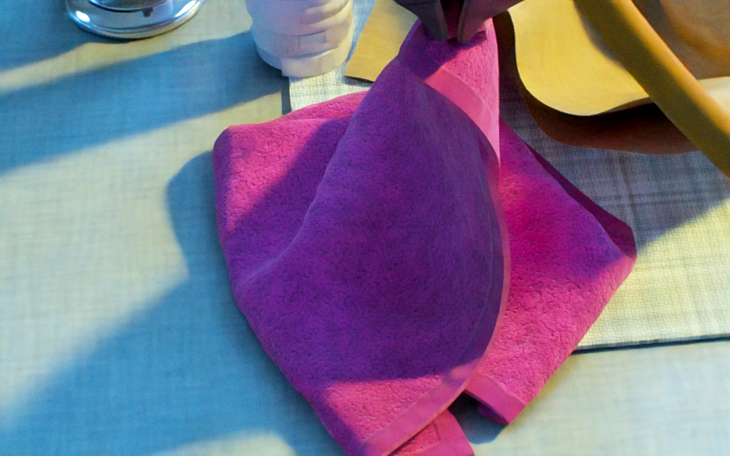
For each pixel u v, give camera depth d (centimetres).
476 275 53.6
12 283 57.4
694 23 61.6
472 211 53.7
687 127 29.2
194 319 56.1
